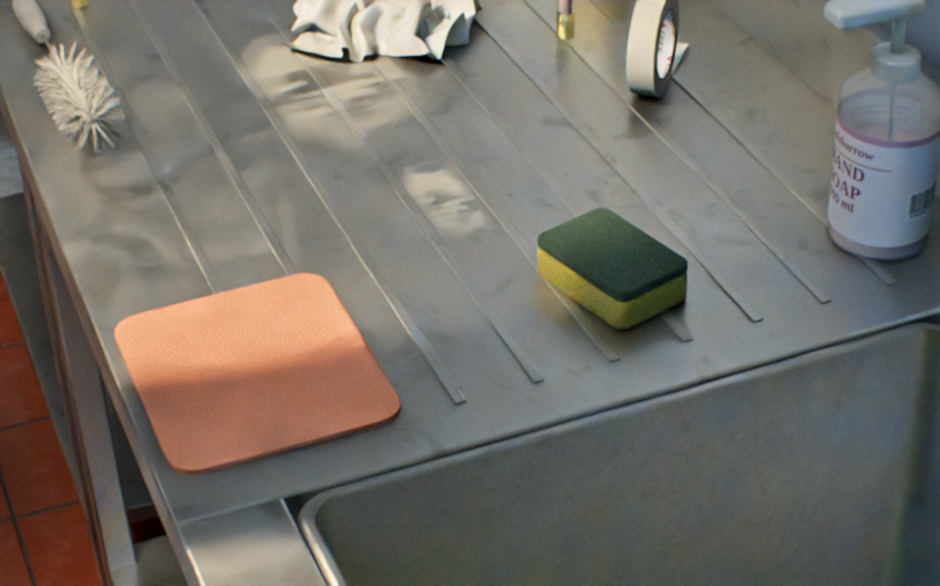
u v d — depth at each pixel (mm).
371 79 1572
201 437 1179
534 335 1269
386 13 1596
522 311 1292
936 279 1313
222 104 1543
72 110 1543
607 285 1260
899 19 1256
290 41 1630
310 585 1073
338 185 1433
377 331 1276
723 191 1411
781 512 1312
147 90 1568
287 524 1117
